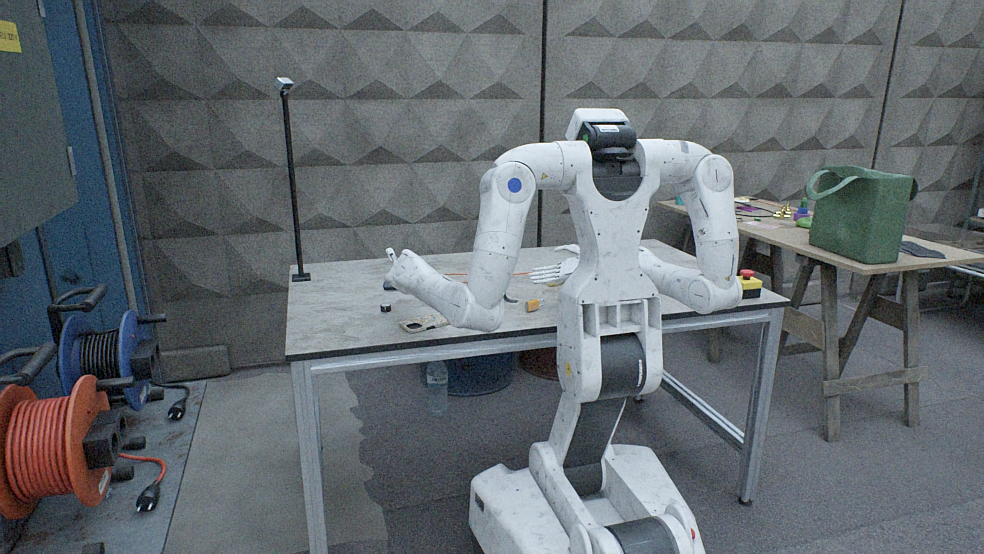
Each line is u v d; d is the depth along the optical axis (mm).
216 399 2875
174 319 2970
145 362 1428
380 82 2916
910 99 3944
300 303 1892
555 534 1478
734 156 3666
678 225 3670
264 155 2865
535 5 3060
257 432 2607
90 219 2295
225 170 2850
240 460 2415
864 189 2295
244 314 3063
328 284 2069
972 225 4438
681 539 1352
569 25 3142
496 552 1550
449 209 3199
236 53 2713
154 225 2822
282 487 2256
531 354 3115
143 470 1336
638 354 1385
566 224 3455
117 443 1153
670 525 1377
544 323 1746
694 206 1395
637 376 1383
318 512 1699
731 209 1379
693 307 1449
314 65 2814
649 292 1387
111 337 1424
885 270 2274
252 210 2906
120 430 1203
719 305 1409
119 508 1217
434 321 1724
